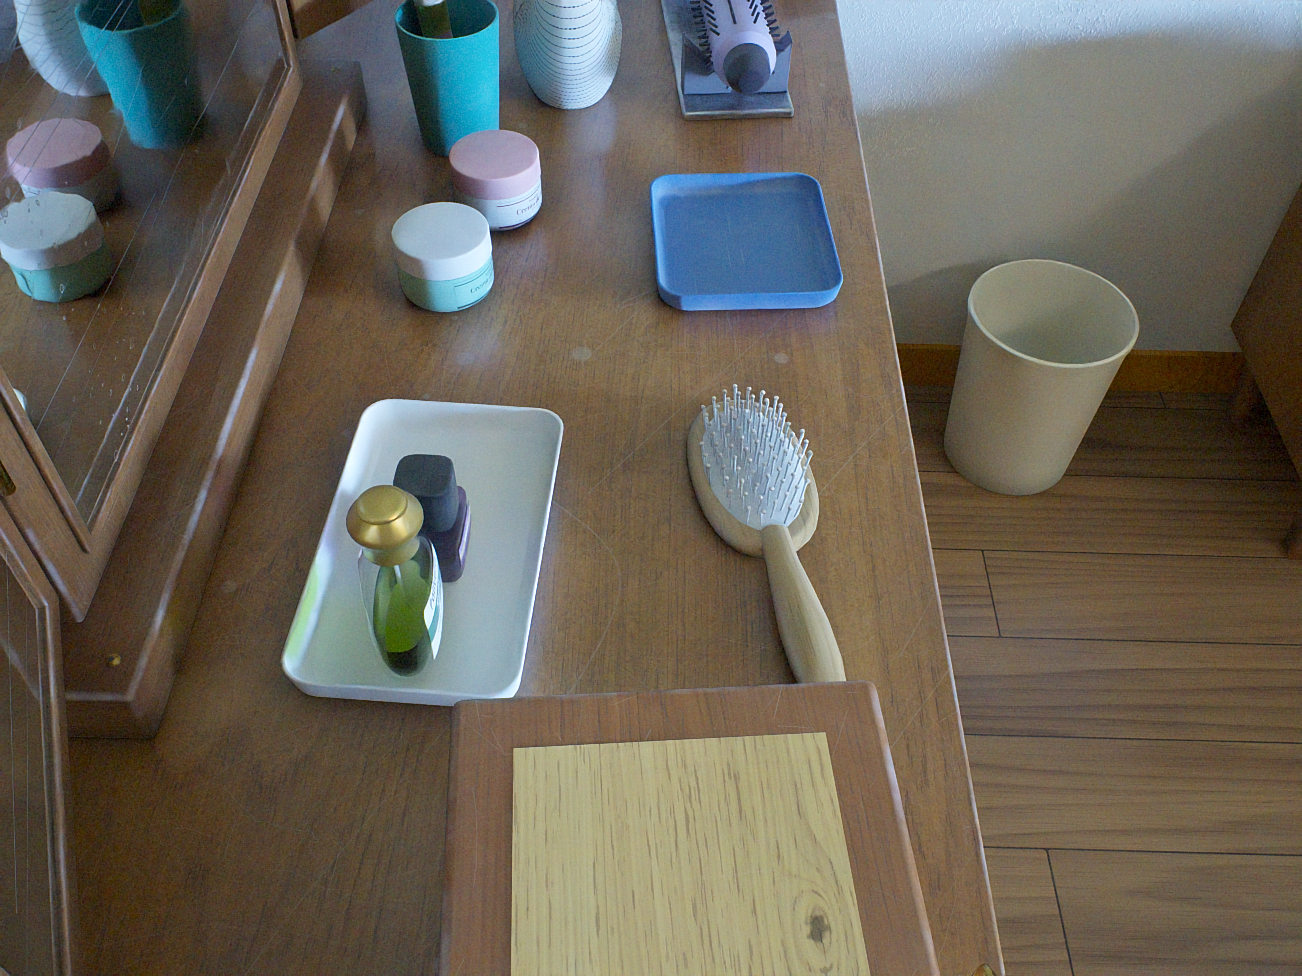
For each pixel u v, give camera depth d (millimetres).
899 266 1703
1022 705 1479
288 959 510
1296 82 1478
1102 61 1463
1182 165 1570
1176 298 1736
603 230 855
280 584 641
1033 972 1262
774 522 655
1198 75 1474
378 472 693
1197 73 1472
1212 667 1521
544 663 611
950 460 1745
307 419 724
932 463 1749
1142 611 1578
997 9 1416
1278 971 1267
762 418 708
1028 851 1352
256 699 594
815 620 607
